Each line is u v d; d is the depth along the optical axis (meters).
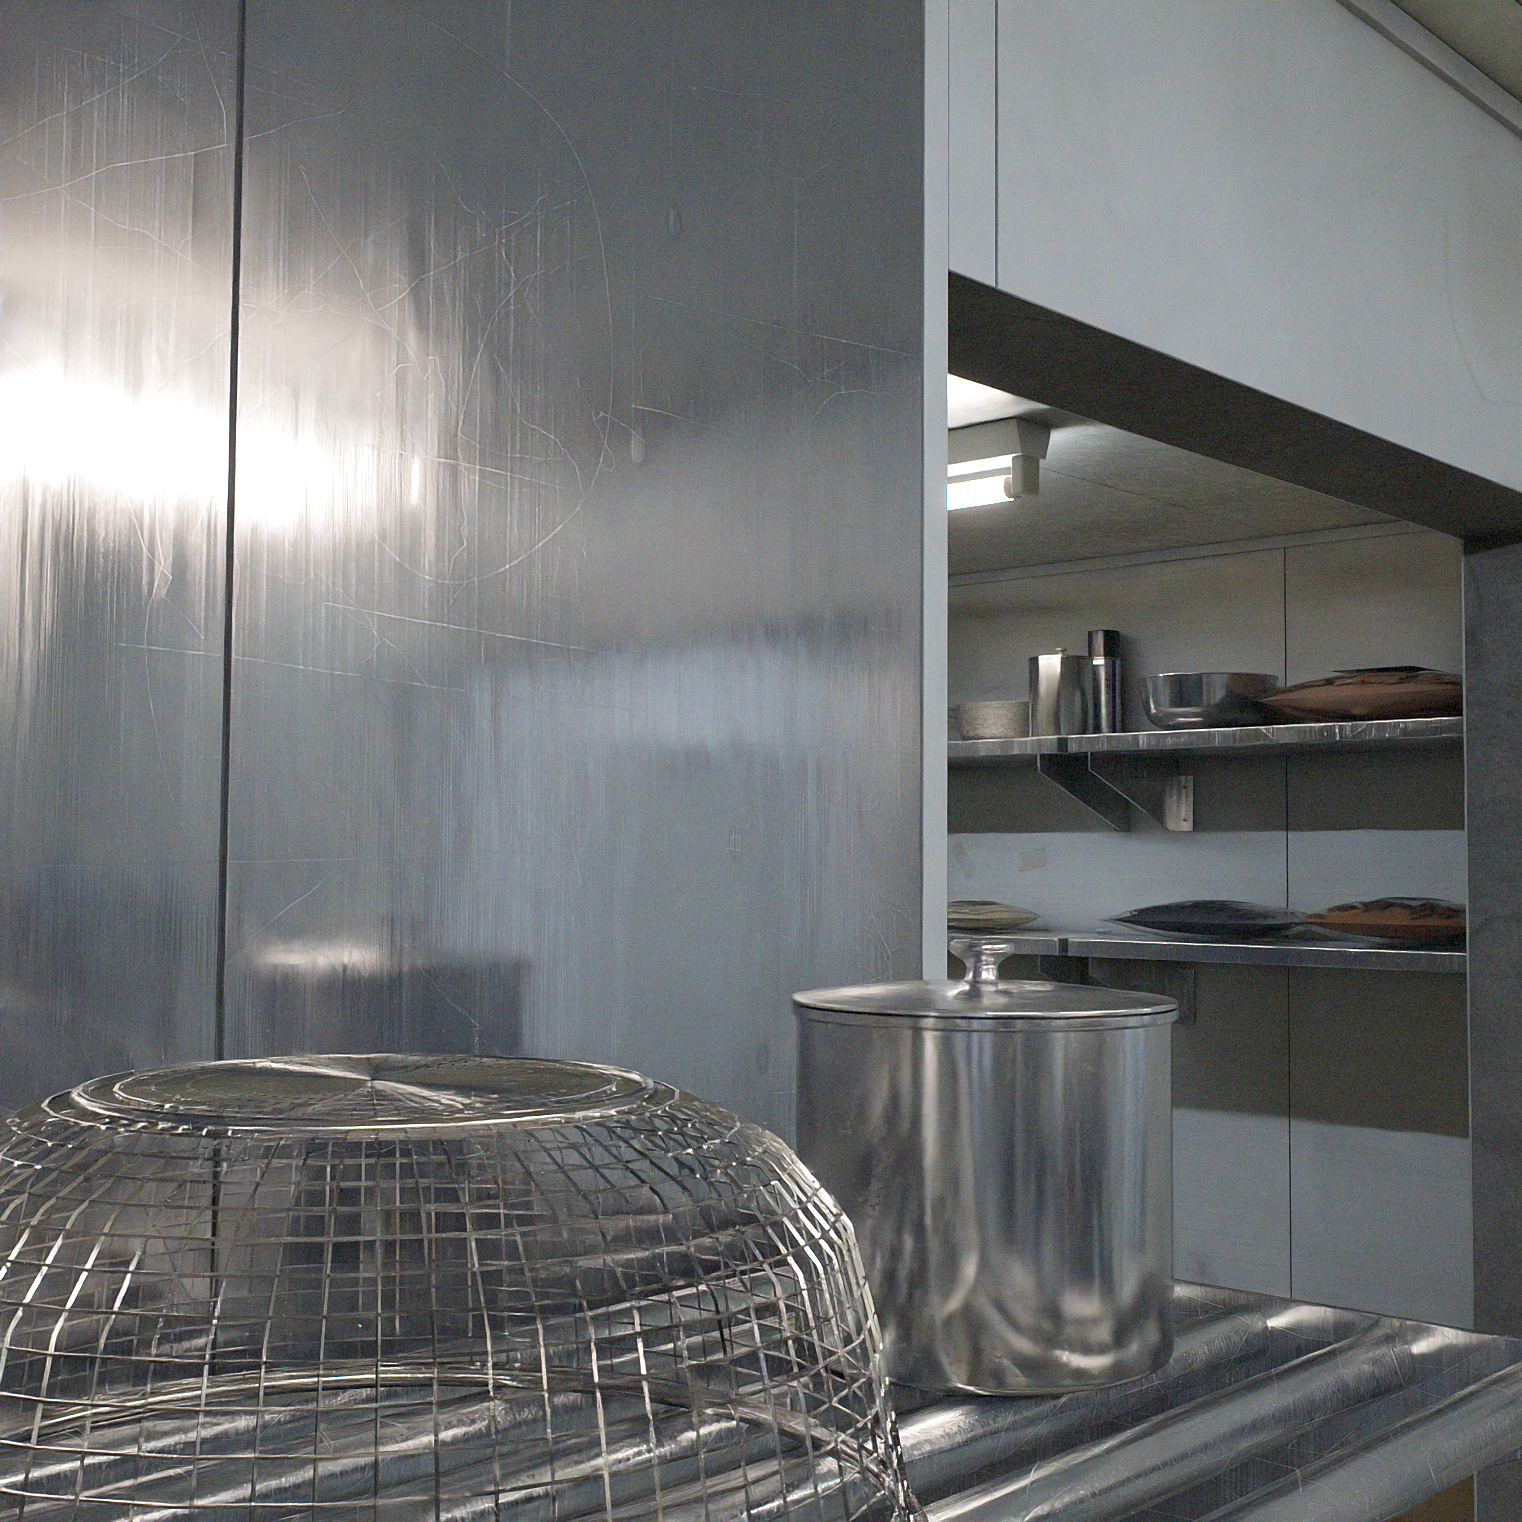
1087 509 3.130
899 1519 0.427
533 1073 0.480
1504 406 1.434
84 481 0.588
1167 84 1.081
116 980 0.590
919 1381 0.581
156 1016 0.600
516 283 0.719
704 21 0.800
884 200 0.886
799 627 0.832
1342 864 3.259
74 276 0.588
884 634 0.876
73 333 0.587
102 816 0.589
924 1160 0.584
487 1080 0.462
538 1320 0.357
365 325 0.667
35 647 0.574
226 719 0.624
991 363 1.093
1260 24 1.166
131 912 0.595
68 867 0.580
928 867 0.894
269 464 0.637
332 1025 0.648
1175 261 1.081
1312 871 3.296
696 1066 0.776
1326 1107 3.259
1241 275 1.138
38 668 0.575
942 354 0.916
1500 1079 1.619
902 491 0.889
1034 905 3.683
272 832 0.633
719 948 0.789
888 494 0.881
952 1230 0.580
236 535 0.627
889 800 0.875
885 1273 0.589
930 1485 0.553
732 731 0.799
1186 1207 3.431
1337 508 3.107
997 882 3.745
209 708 0.617
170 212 0.613
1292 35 1.197
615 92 0.761
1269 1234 3.320
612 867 0.746
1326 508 3.108
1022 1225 0.579
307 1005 0.641
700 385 0.791
